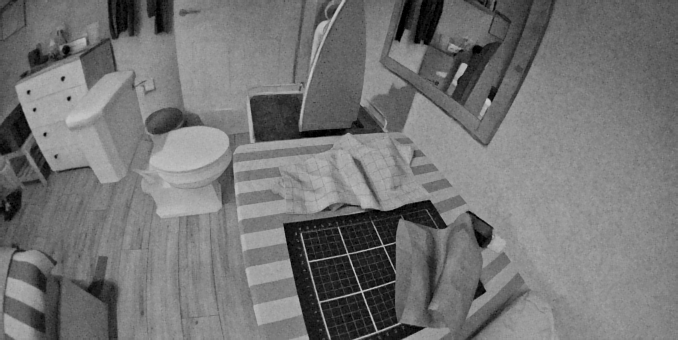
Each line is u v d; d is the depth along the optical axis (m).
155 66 1.324
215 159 0.971
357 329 0.193
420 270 0.232
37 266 0.249
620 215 0.138
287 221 0.287
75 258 0.667
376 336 0.189
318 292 0.220
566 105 0.220
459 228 0.254
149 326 0.633
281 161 0.371
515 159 0.318
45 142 0.776
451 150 0.457
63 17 0.633
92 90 0.595
